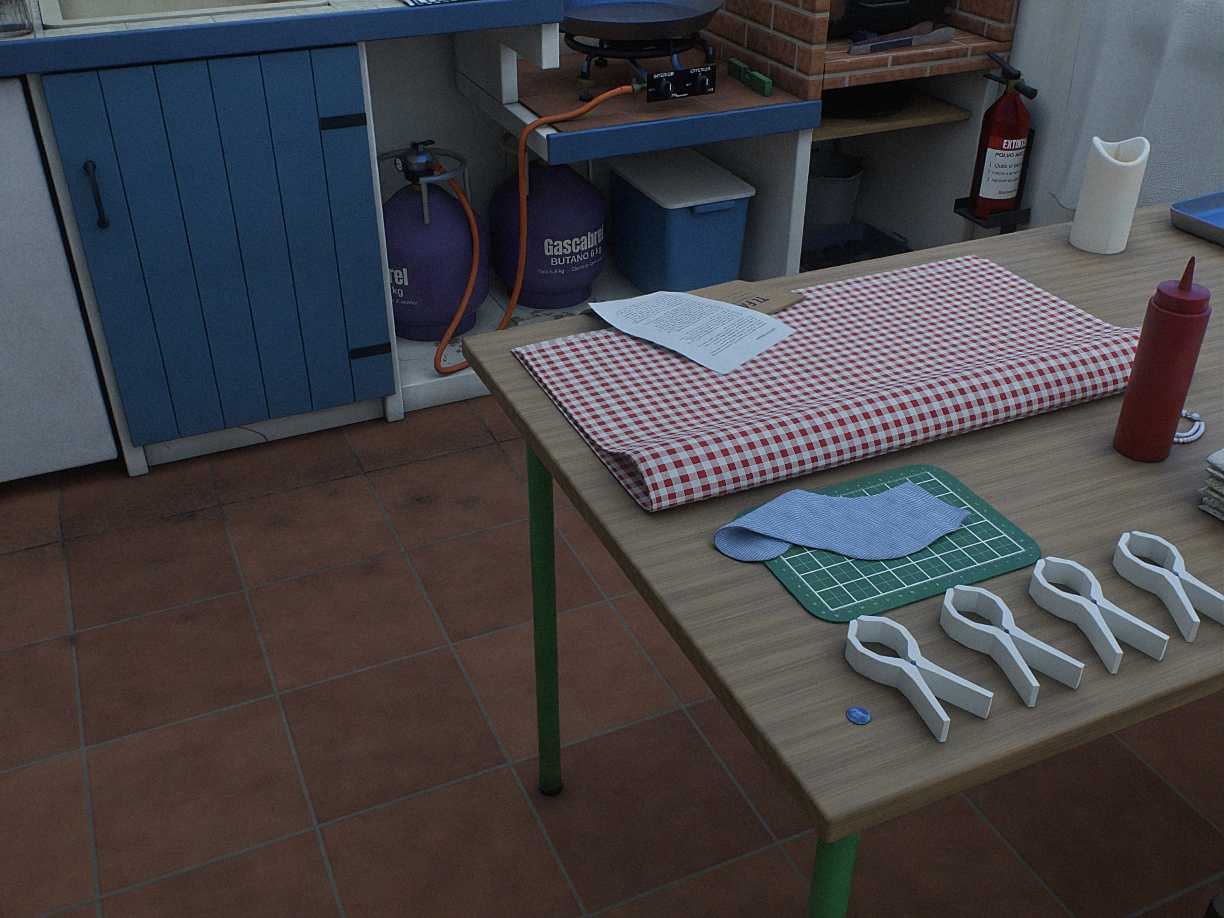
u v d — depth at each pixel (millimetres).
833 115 2924
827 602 989
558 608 2133
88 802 1752
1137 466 1173
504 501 2422
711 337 1375
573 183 2923
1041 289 1503
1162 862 1665
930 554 1046
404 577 2209
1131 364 1286
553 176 2904
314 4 2233
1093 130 2563
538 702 1672
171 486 2466
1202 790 1776
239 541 2303
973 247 1652
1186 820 1728
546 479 1465
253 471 2515
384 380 2607
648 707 1922
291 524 2352
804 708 887
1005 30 2832
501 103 2708
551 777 1745
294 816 1731
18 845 1685
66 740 1857
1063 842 1694
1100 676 917
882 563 1034
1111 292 1525
